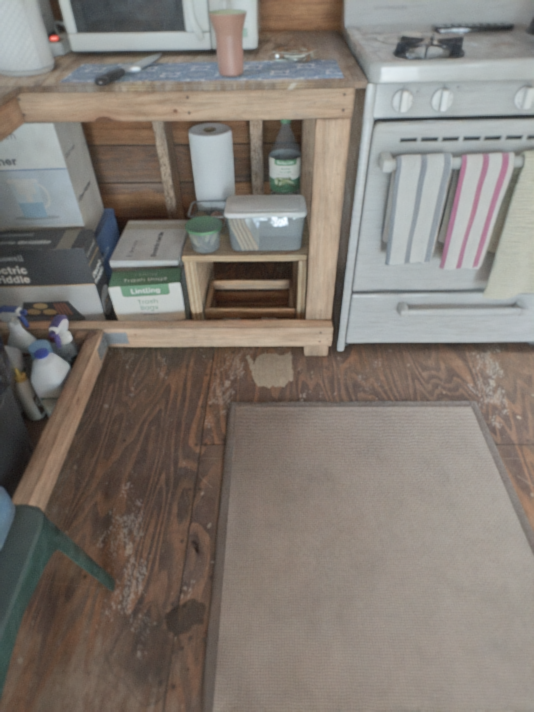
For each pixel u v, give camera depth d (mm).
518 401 1533
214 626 1053
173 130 1974
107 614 1082
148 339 1608
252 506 1268
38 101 1156
